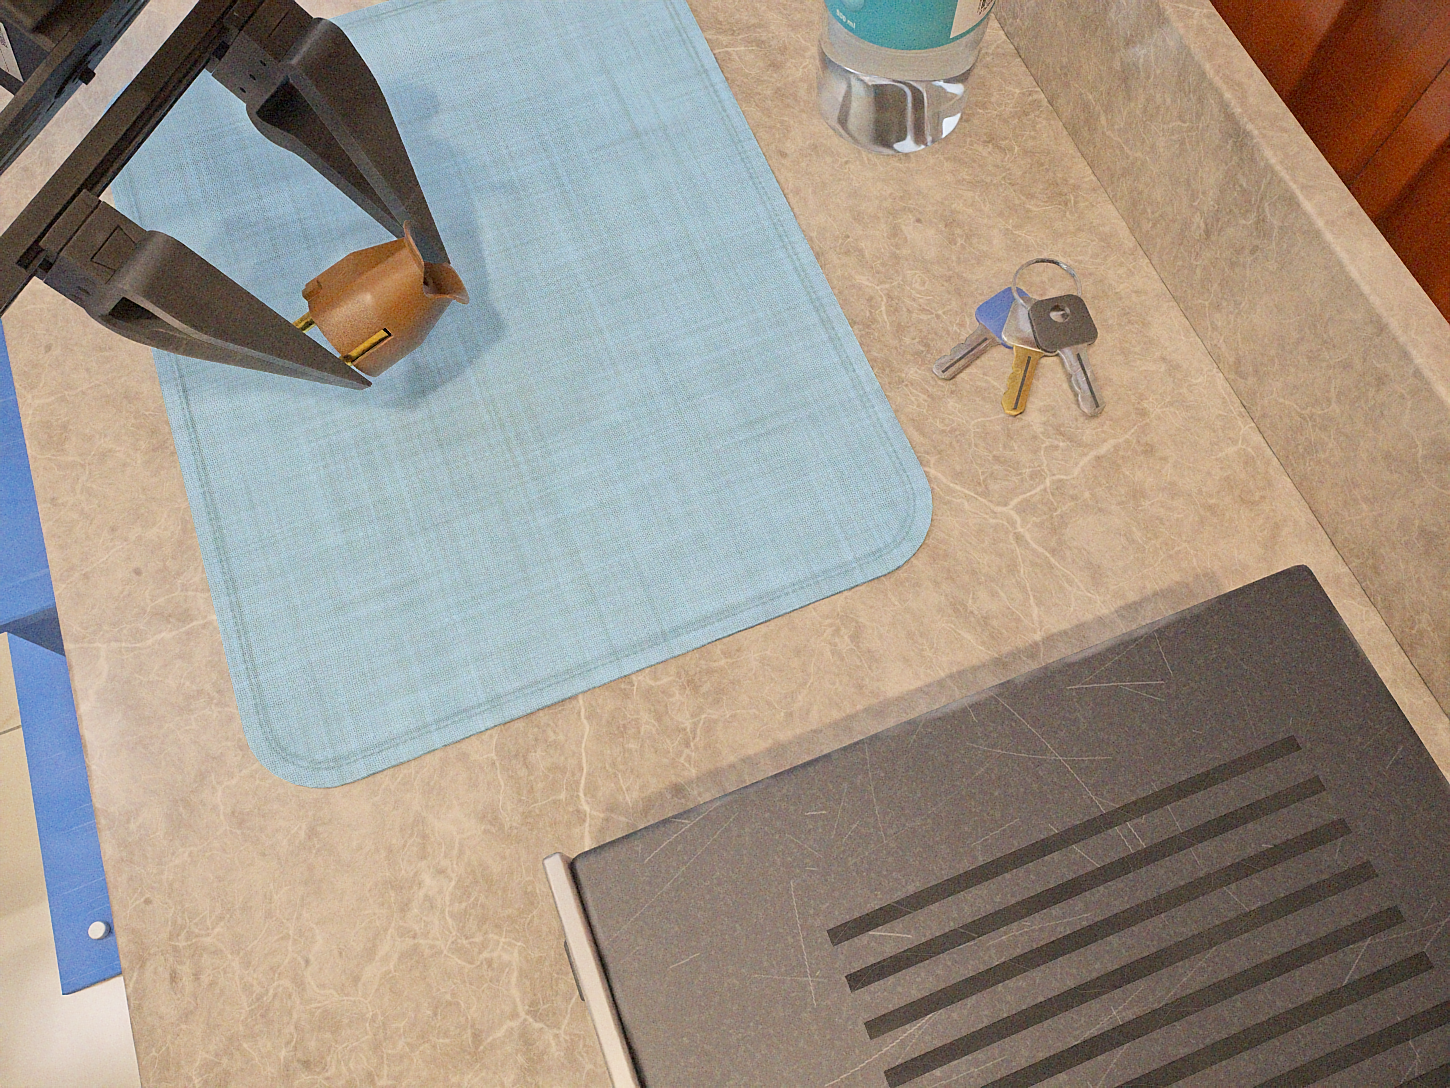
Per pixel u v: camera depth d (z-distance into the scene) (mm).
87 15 279
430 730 362
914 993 260
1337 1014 257
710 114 450
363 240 432
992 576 379
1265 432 392
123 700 370
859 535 383
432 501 391
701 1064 256
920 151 444
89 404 411
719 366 408
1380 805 273
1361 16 338
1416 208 344
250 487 395
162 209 439
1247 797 275
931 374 408
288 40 324
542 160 444
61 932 1193
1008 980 261
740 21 471
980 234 429
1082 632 371
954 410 402
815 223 433
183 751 364
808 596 375
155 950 342
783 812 276
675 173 440
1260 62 370
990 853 271
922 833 273
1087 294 418
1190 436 396
